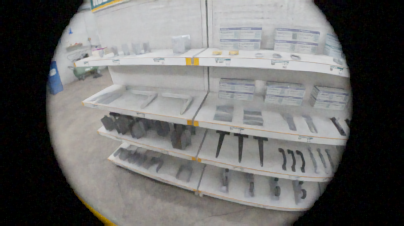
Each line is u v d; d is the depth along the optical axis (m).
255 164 0.813
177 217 0.964
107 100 0.986
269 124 0.659
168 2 0.791
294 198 0.876
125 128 1.129
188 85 1.059
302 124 0.637
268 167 0.785
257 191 0.971
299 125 0.633
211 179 1.093
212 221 0.928
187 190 1.159
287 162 0.798
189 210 1.009
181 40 0.710
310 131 0.589
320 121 0.642
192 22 0.816
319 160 0.770
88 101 1.009
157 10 0.835
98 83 3.914
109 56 0.898
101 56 0.888
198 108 0.833
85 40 4.662
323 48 0.657
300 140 0.584
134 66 1.176
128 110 0.852
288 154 0.849
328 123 0.621
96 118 2.237
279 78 0.827
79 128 2.000
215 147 0.955
